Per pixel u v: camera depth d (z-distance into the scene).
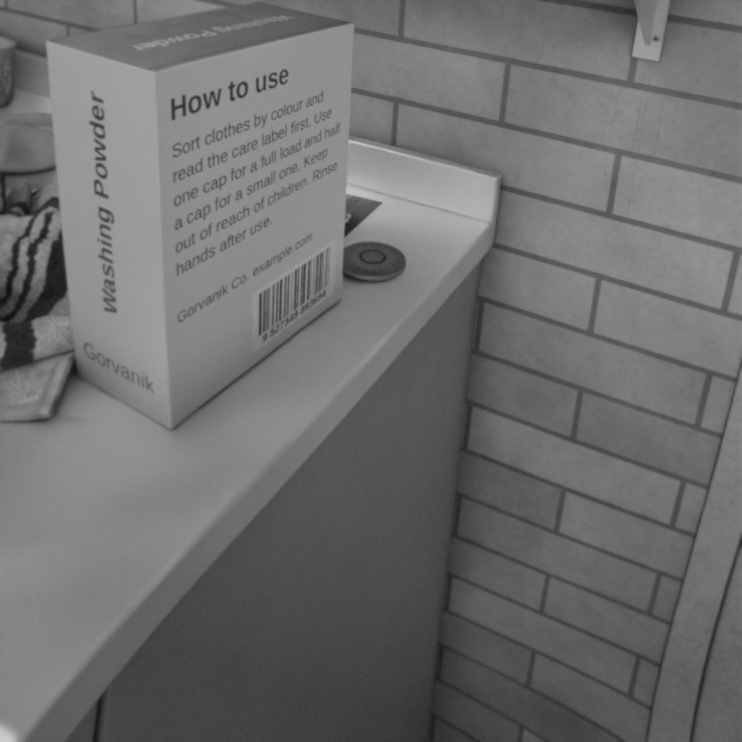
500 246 0.746
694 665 0.771
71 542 0.354
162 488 0.391
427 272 0.630
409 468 0.677
